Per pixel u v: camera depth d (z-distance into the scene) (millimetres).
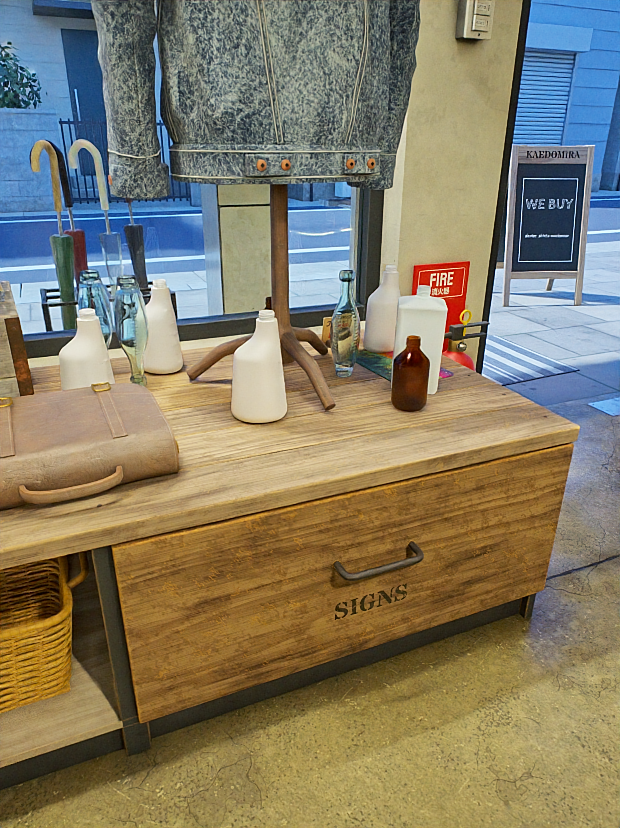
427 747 1016
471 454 1007
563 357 2856
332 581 993
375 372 1325
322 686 1128
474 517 1069
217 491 877
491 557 1130
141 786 951
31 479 811
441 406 1164
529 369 2684
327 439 1032
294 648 1018
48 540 770
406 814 915
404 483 972
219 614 926
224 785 954
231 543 883
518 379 2571
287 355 1224
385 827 897
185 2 868
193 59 903
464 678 1147
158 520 821
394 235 1602
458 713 1077
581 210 3634
